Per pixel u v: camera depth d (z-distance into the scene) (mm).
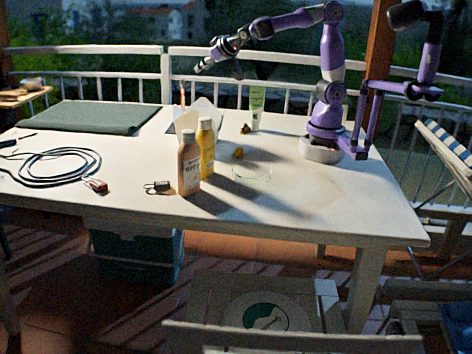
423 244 724
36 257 1627
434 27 550
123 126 1182
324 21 897
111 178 903
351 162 1067
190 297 917
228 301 912
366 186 930
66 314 1339
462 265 1702
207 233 1896
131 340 1261
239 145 1140
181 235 1494
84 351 1194
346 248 1825
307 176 965
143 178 911
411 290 1138
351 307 918
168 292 1499
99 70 2615
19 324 1260
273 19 862
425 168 1662
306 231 747
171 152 1067
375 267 850
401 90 644
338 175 981
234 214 782
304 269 1671
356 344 399
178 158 791
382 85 724
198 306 891
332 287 969
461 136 3305
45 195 810
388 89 701
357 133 888
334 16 870
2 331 1216
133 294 1473
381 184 945
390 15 565
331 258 1749
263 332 400
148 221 865
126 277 1529
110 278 1540
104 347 1220
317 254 1727
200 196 844
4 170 907
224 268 1657
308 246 1832
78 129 1186
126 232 1380
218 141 1162
